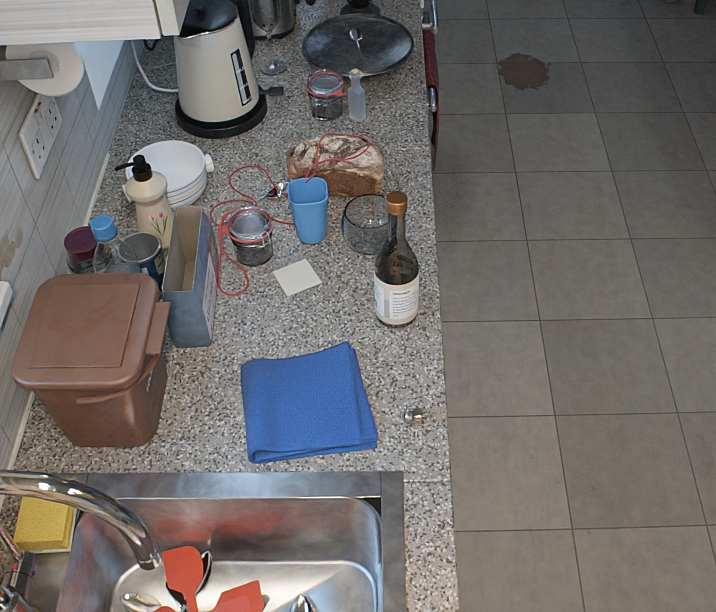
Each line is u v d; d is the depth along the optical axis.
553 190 2.908
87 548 1.164
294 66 1.832
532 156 3.028
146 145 1.666
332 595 1.242
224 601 1.186
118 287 1.171
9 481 0.768
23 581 1.017
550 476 2.195
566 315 2.546
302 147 1.492
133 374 1.079
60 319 1.135
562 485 2.177
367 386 1.280
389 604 1.057
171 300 1.255
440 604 1.059
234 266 1.447
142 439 1.202
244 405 1.244
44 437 1.230
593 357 2.441
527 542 2.077
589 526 2.100
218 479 1.177
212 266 1.373
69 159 1.449
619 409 2.324
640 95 3.257
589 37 3.528
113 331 1.120
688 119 3.156
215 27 1.535
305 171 1.485
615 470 2.201
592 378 2.394
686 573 2.012
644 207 2.846
